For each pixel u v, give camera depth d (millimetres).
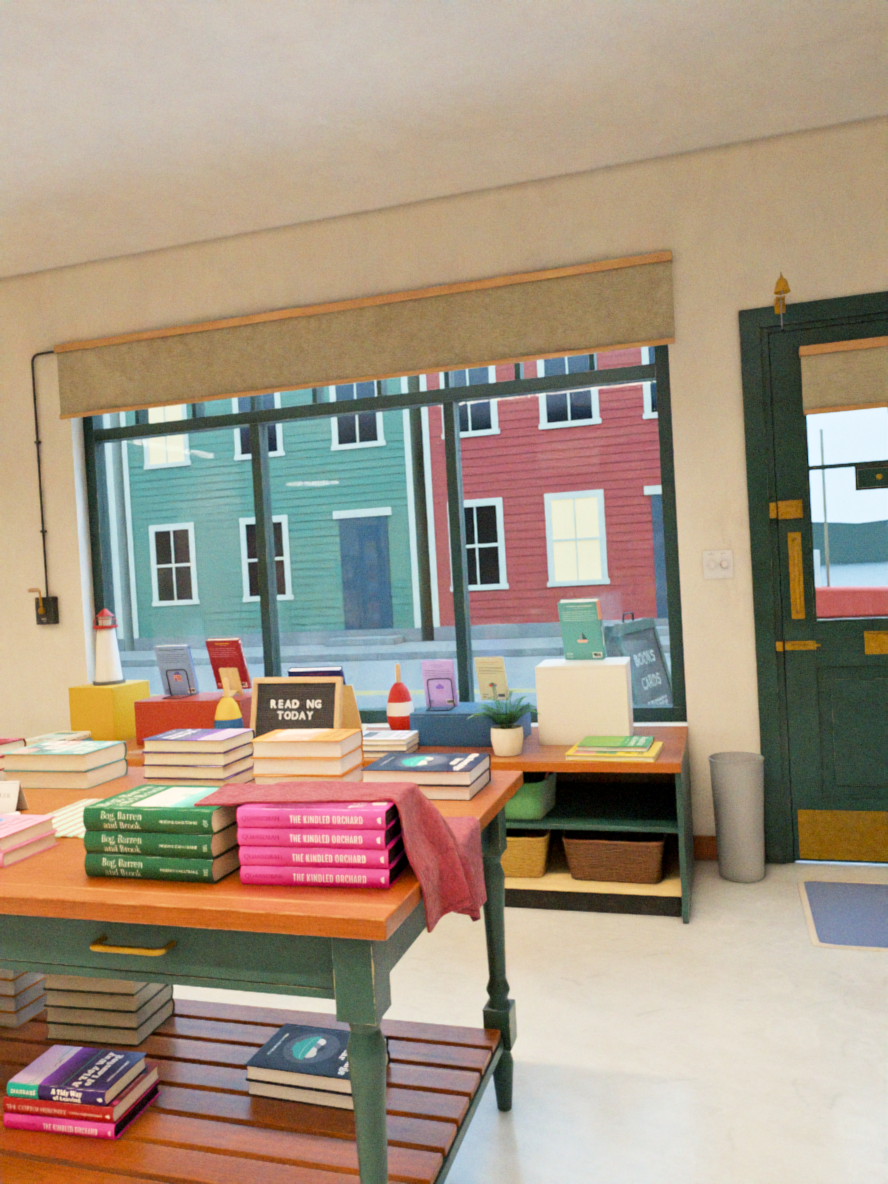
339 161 3520
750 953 2796
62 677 4578
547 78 3006
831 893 3236
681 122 3361
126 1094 1738
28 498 4602
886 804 3482
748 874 3398
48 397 4545
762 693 3583
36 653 4620
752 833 3391
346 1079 1749
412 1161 1587
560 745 3427
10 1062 2010
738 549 3607
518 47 2818
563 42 2805
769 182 3527
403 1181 1551
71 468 4519
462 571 4033
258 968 1367
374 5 2571
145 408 4326
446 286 3868
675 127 3397
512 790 1989
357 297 4043
